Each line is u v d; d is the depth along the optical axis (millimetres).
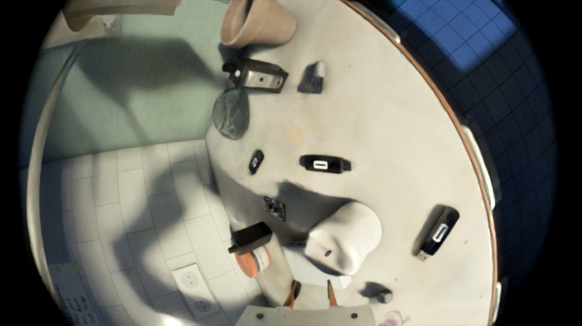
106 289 200
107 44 152
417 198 155
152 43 223
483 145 516
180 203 484
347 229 158
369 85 180
